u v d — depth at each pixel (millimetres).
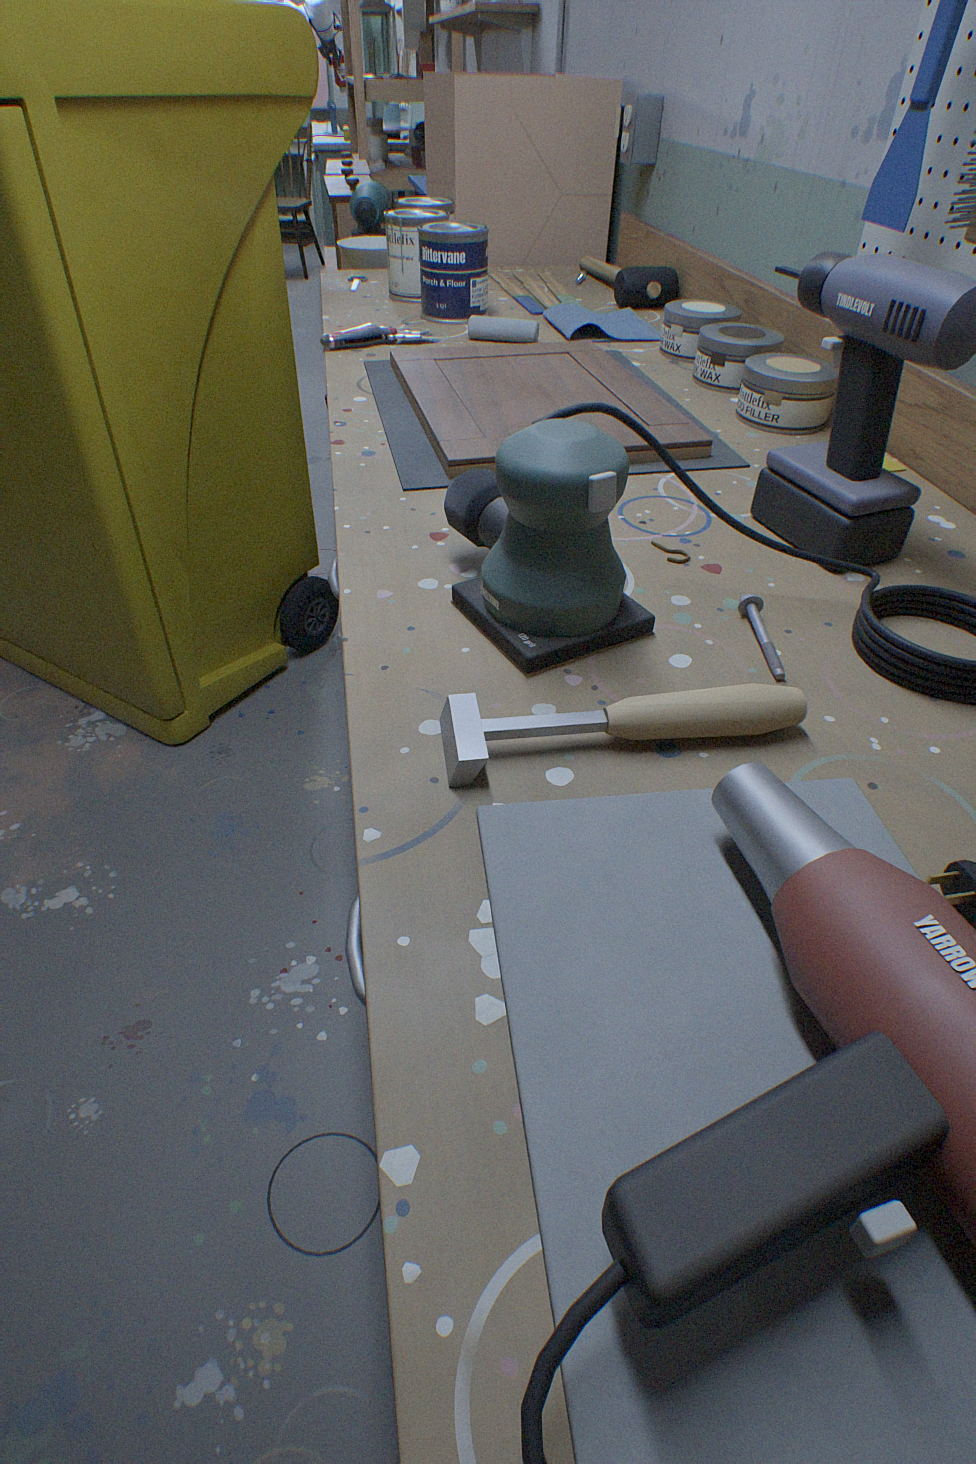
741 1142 251
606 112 1457
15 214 1126
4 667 2035
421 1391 247
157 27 1181
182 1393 937
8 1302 1001
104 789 1708
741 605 587
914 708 515
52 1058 1252
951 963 282
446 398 889
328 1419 922
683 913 379
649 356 1105
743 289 1109
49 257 1178
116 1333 980
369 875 404
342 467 793
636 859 404
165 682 1693
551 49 1919
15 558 1703
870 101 839
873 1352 249
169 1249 1054
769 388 862
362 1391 943
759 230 1090
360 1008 1330
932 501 759
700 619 591
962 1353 249
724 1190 239
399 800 444
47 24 1058
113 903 1482
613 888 390
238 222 1449
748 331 987
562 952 362
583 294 1387
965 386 745
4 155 1081
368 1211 1095
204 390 1545
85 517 1462
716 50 1145
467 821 433
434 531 690
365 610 592
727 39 1111
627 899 385
